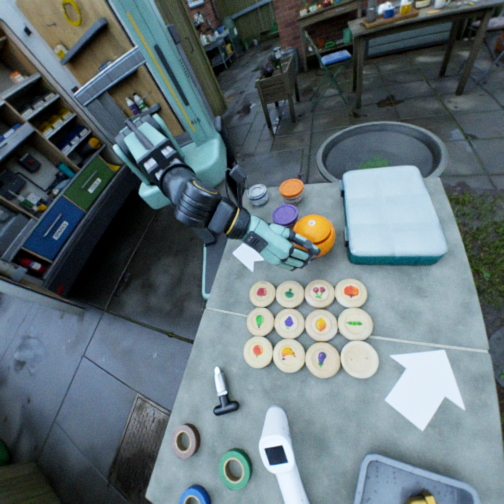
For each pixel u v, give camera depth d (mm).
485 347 268
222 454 333
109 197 1998
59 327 2004
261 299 456
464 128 1384
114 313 1781
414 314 338
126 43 1187
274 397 358
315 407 325
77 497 1009
